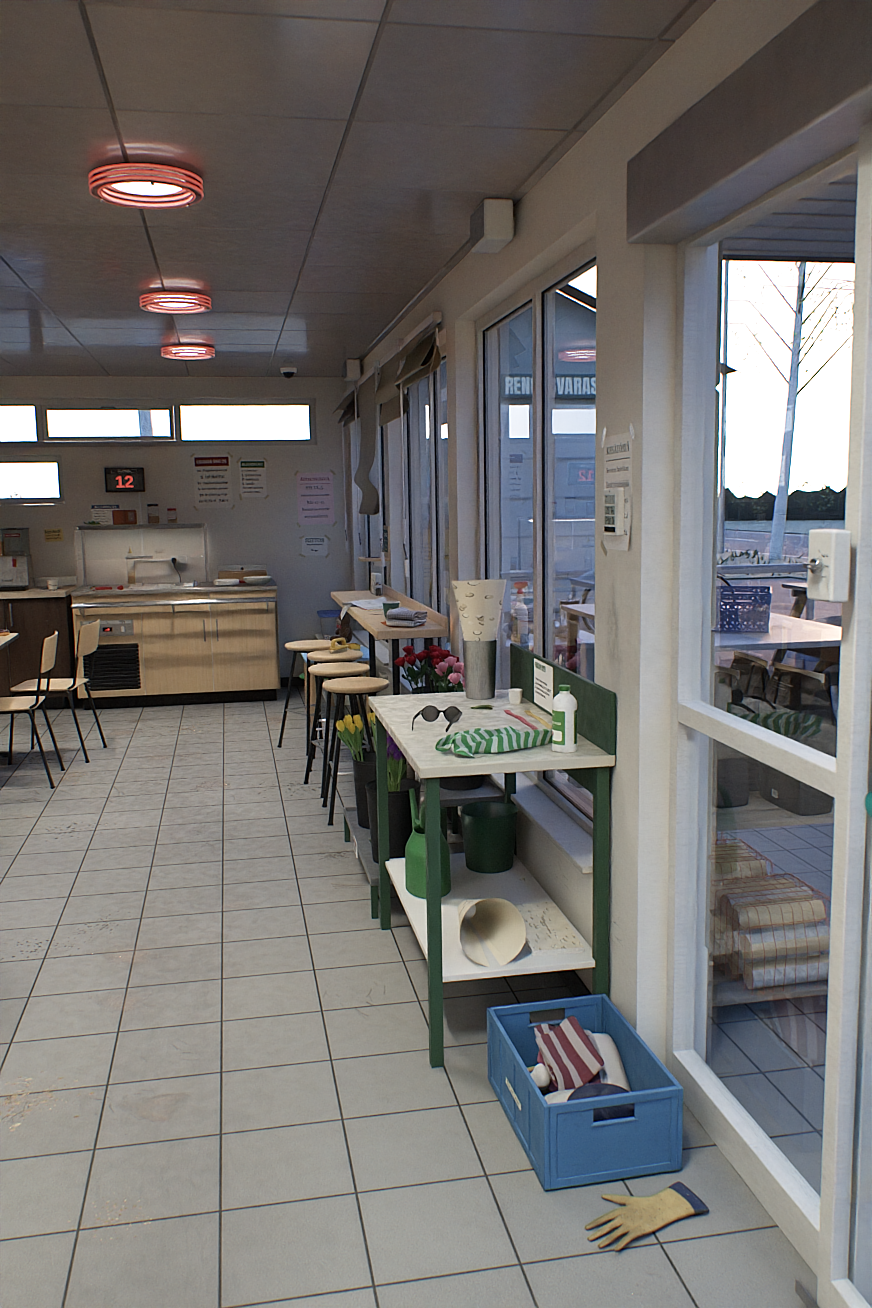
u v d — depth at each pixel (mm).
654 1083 2624
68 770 6386
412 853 3550
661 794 2808
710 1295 2125
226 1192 2467
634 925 2870
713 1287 2147
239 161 3173
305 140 2997
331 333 6504
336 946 3812
